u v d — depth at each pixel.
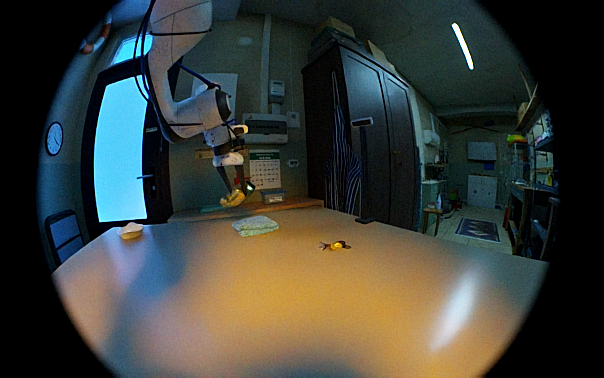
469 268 0.212
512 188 1.052
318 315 0.215
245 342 0.156
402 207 1.367
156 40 0.111
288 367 0.119
